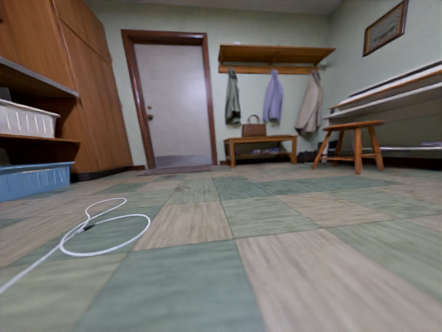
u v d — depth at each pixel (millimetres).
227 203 477
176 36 1426
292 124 1772
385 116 1127
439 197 441
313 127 1619
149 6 1351
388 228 295
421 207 381
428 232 276
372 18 1197
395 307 153
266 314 153
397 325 138
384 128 1195
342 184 638
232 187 678
